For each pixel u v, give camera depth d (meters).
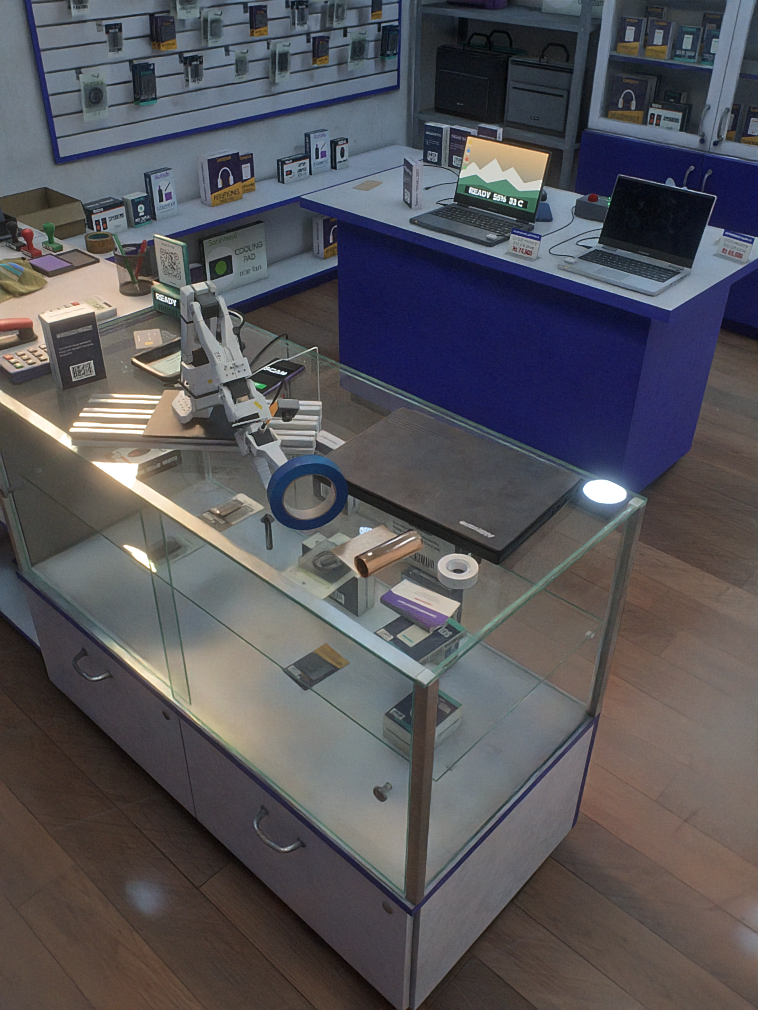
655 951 1.779
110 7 3.418
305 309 4.310
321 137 4.325
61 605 1.960
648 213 2.585
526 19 4.144
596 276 2.508
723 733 2.224
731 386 3.702
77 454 1.542
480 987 1.720
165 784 1.975
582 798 2.068
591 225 2.889
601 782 2.105
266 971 1.742
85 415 1.583
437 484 1.418
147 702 1.832
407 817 1.301
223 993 1.708
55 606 1.971
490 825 1.526
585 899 1.867
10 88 3.287
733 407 3.559
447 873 1.453
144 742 1.953
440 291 2.978
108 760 2.148
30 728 2.225
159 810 2.036
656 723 2.250
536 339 2.792
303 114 4.334
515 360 2.884
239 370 1.389
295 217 4.549
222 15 3.780
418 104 4.752
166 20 3.499
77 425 1.555
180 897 1.865
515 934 1.805
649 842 1.977
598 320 2.610
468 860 1.503
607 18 3.908
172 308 1.973
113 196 3.765
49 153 3.491
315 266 4.526
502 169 2.868
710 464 3.220
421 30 4.687
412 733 1.200
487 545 1.293
